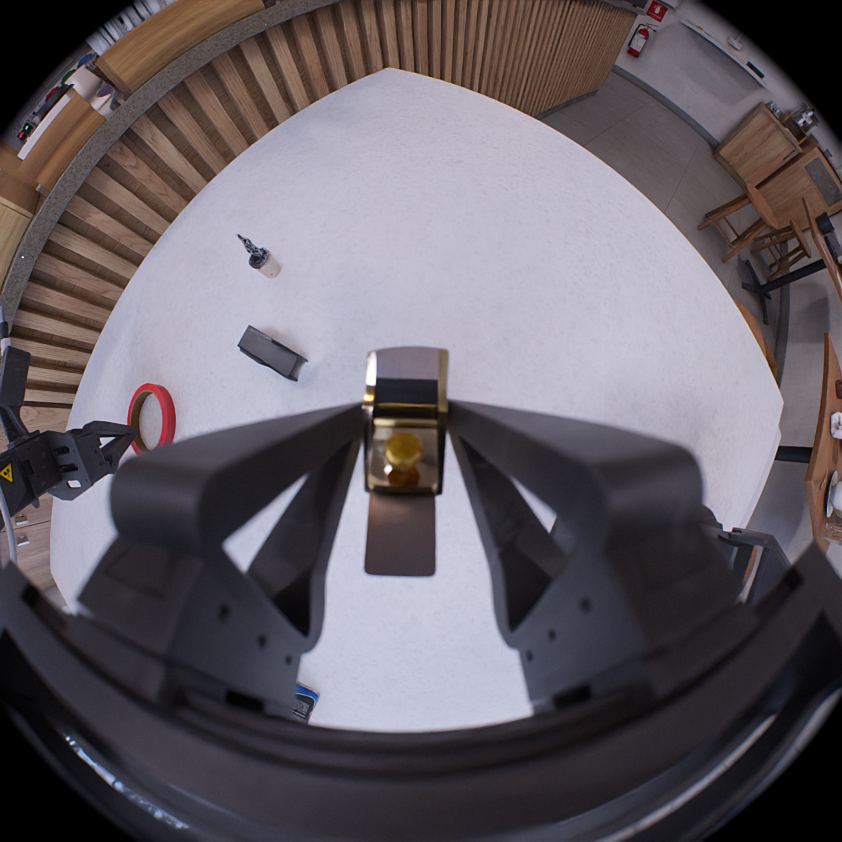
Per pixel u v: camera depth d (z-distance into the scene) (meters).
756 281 0.850
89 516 0.262
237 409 0.252
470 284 0.246
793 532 0.432
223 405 0.253
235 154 0.328
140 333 0.261
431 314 0.247
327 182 0.254
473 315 0.246
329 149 0.256
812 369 0.546
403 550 0.074
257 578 0.052
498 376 0.244
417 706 0.240
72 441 0.106
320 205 0.254
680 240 0.238
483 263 0.246
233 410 0.252
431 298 0.247
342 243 0.252
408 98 0.255
